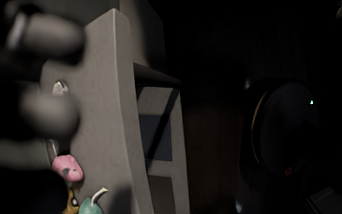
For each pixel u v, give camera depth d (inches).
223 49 34.03
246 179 35.11
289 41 27.42
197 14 34.93
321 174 25.36
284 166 22.60
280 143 22.73
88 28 5.41
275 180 32.12
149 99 28.77
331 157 10.14
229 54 33.69
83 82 5.74
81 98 5.88
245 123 34.12
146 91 28.80
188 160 39.89
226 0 31.95
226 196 37.36
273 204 32.52
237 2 31.06
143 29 24.28
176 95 27.01
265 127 23.65
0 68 5.50
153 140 29.16
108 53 5.14
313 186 26.72
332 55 21.07
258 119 24.46
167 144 28.28
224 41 33.69
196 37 35.79
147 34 26.11
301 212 27.07
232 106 34.85
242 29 31.75
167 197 29.70
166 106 27.83
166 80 16.13
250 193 34.95
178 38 37.27
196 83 37.13
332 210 14.78
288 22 26.63
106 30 5.09
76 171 6.08
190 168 39.95
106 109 5.41
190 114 38.44
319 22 21.69
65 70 6.20
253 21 30.42
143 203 6.04
